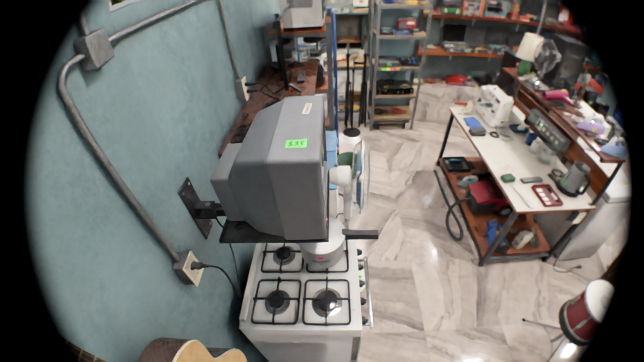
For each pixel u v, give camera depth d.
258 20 1.751
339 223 1.271
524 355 1.651
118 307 0.562
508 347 1.707
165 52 0.759
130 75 0.617
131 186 0.632
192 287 0.906
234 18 1.315
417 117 4.027
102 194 0.538
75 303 0.442
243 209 0.779
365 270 1.447
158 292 0.718
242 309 1.155
